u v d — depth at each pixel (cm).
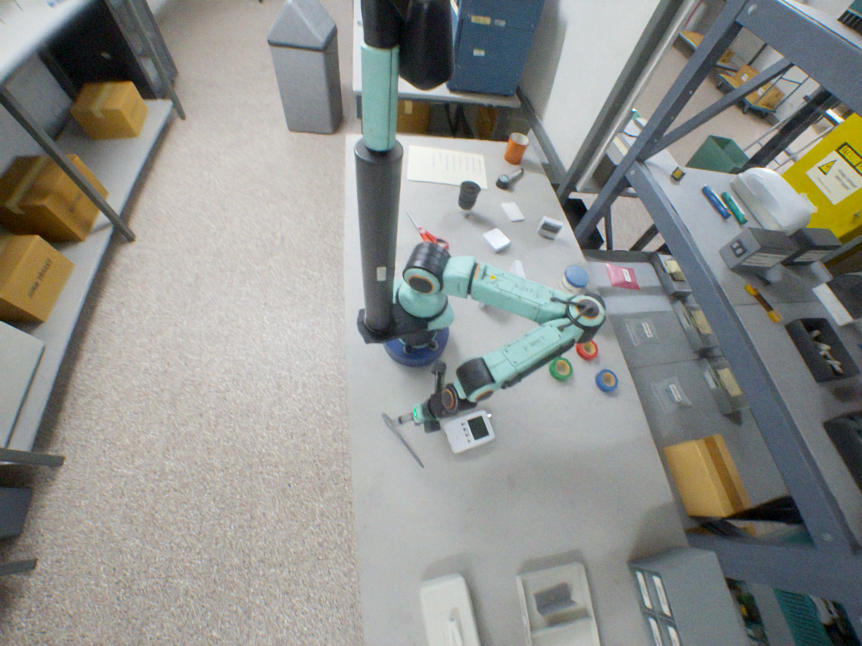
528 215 116.5
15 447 108.7
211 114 235.2
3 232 148.2
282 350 160.1
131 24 211.1
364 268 48.7
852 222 170.9
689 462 92.9
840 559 52.7
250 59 280.5
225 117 235.6
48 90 182.1
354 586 120.6
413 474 72.6
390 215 39.2
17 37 108.0
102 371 139.9
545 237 112.8
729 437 109.0
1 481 113.1
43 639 95.2
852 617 50.9
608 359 94.3
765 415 66.5
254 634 107.8
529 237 111.4
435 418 58.5
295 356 159.8
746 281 80.8
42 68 177.3
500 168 126.9
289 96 213.3
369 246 43.5
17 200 129.5
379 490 69.9
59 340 129.6
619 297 130.2
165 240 177.5
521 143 127.4
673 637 56.3
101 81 201.4
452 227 107.8
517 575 65.9
